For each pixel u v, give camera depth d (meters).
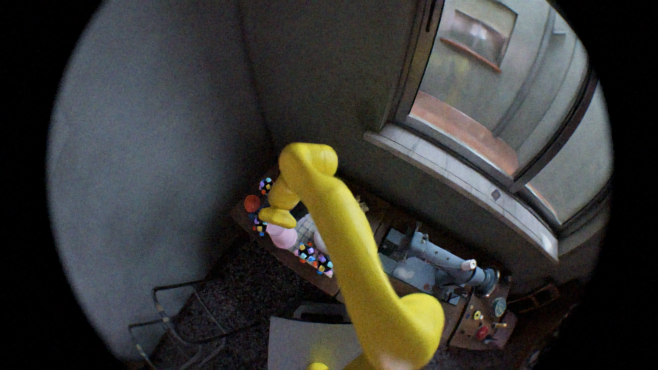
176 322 0.764
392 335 0.118
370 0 0.278
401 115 0.588
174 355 0.502
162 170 0.534
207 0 0.316
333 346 0.443
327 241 0.217
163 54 0.322
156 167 0.500
